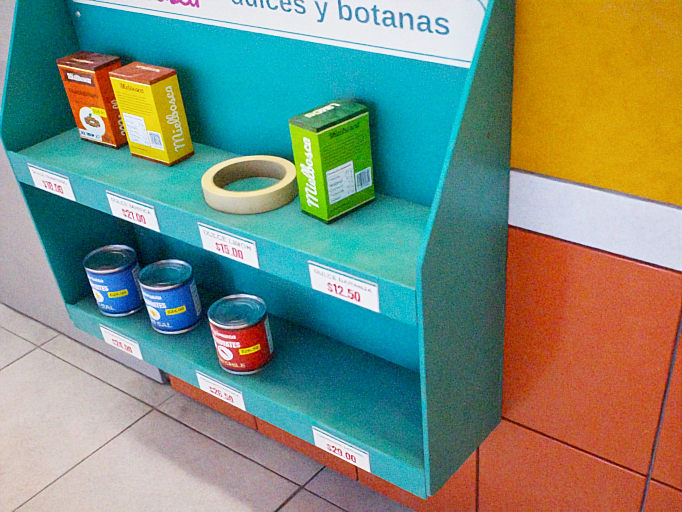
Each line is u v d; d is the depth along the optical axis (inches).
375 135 33.64
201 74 38.03
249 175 37.34
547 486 39.74
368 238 32.32
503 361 36.81
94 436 56.32
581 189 29.43
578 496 38.77
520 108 29.09
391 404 38.85
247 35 34.88
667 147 26.61
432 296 29.34
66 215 45.40
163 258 49.33
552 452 38.16
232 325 39.76
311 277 31.82
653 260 29.26
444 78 30.07
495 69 27.36
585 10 25.74
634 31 25.19
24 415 58.64
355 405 38.98
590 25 25.91
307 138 31.43
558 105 28.13
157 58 39.31
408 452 36.25
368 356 41.89
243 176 37.30
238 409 54.75
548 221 31.08
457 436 35.52
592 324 32.56
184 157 39.41
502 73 27.82
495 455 40.85
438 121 31.32
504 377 37.35
